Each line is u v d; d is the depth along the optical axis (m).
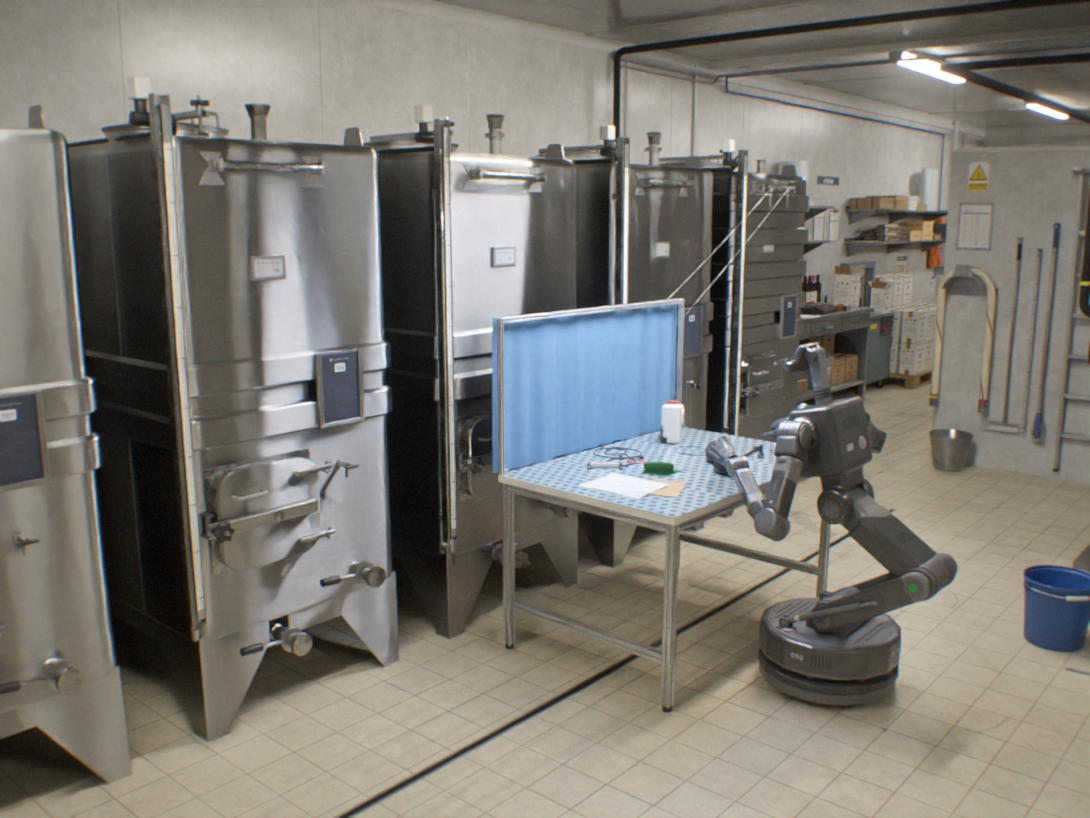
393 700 3.615
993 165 6.618
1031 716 3.462
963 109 11.148
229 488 3.160
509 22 6.250
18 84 4.114
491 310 4.065
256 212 3.176
